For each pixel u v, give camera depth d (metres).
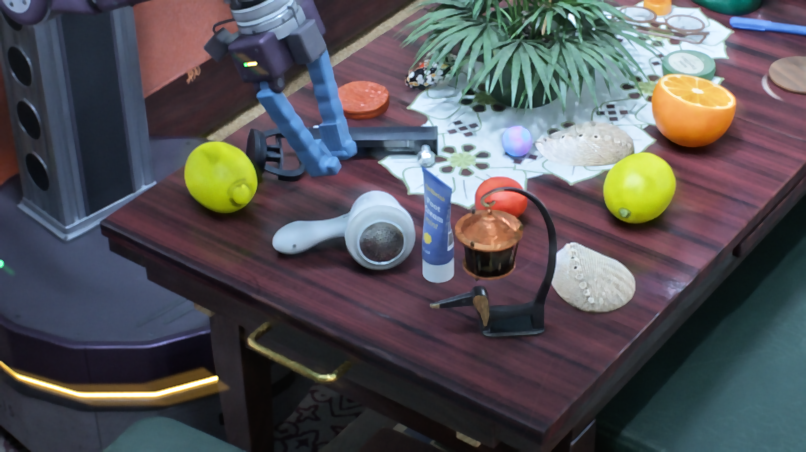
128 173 2.503
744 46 2.261
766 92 2.165
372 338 1.760
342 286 1.832
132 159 2.499
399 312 1.796
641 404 1.941
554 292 1.825
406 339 1.759
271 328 1.836
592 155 2.020
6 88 2.408
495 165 2.024
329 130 1.814
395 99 2.147
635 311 1.799
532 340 1.759
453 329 1.773
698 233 1.914
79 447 2.368
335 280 1.841
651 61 2.226
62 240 2.454
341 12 3.368
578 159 2.021
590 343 1.755
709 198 1.971
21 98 2.386
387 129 2.021
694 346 2.023
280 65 1.721
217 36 1.779
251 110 3.251
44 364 2.302
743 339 2.032
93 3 1.826
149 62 2.886
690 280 1.844
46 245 2.449
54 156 2.387
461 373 1.716
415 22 2.127
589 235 1.910
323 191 1.979
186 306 2.335
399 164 2.025
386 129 2.021
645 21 2.276
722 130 2.021
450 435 1.936
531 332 1.765
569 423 1.702
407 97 2.151
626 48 2.253
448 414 1.726
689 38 2.276
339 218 1.878
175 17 2.902
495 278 1.709
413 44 2.261
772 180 2.002
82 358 2.272
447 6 2.142
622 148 2.027
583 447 1.841
